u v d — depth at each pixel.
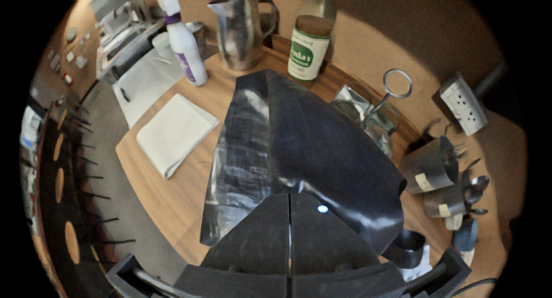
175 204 0.246
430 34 0.112
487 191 0.126
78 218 0.678
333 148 0.158
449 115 0.185
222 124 0.301
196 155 0.278
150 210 0.237
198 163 0.273
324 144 0.157
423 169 0.209
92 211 0.911
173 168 0.262
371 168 0.145
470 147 0.162
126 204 1.017
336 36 0.270
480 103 0.091
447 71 0.132
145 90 0.469
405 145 0.311
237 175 0.258
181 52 0.229
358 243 0.054
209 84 0.336
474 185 0.112
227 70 0.354
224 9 0.193
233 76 0.346
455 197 0.163
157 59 0.515
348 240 0.057
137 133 0.288
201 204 0.250
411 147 0.308
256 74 0.295
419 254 0.153
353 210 0.104
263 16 0.329
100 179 1.052
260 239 0.064
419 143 0.279
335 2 0.196
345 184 0.134
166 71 0.491
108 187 1.040
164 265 0.890
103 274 0.561
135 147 0.276
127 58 0.501
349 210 0.104
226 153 0.269
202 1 0.357
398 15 0.134
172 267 0.895
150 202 0.242
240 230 0.070
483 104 0.083
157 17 0.549
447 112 0.186
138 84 0.484
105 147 1.180
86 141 1.184
